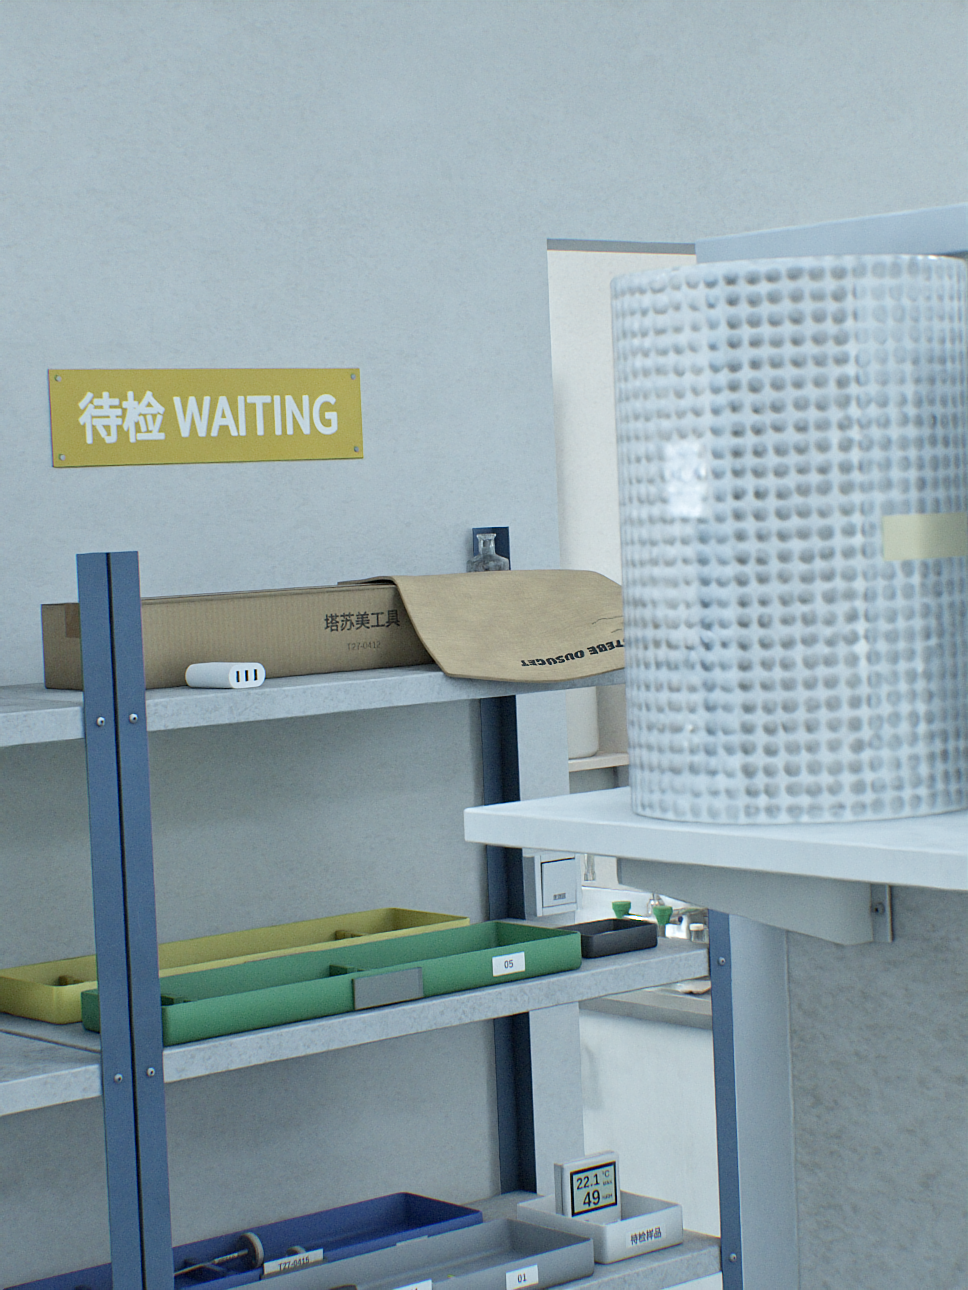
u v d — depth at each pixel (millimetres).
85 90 3515
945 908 1709
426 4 3863
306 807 3745
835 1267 1797
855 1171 1778
